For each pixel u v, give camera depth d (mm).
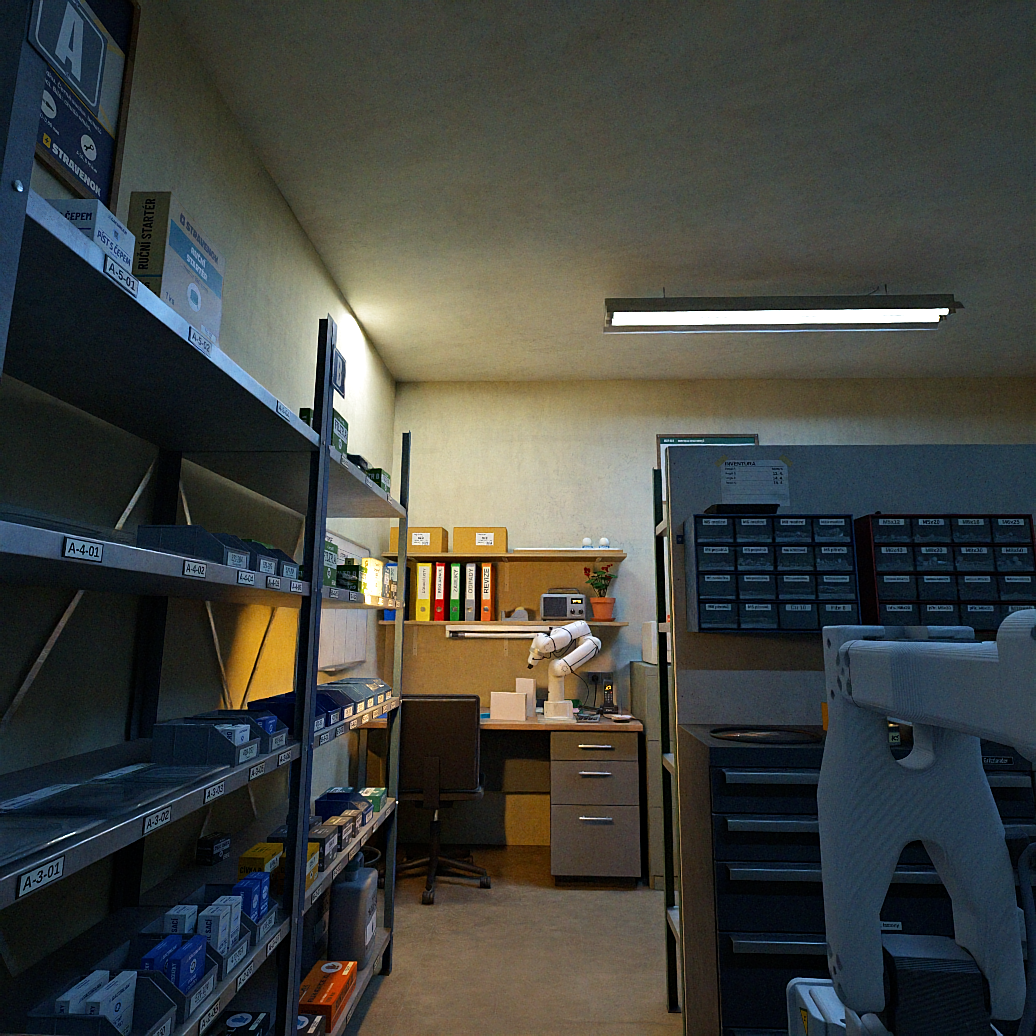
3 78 690
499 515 4063
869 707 225
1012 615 157
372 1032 1991
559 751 3186
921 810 249
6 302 677
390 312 3310
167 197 1003
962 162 2229
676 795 1984
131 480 1538
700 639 2023
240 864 1559
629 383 4177
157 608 1594
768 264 2856
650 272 2926
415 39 1777
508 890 3082
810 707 1978
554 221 2565
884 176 2300
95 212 840
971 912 246
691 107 2002
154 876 1628
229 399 1281
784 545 1938
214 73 1890
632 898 2998
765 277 2961
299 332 2584
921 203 2444
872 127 2077
